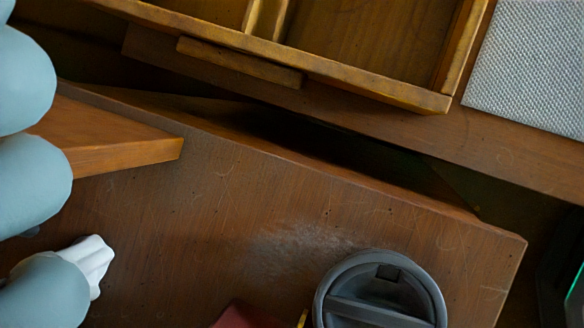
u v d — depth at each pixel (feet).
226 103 2.960
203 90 2.937
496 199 3.813
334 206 1.192
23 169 0.266
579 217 3.317
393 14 1.482
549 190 1.470
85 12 1.660
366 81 1.059
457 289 1.155
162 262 1.286
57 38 1.570
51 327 0.284
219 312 1.268
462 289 1.153
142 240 1.291
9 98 0.218
